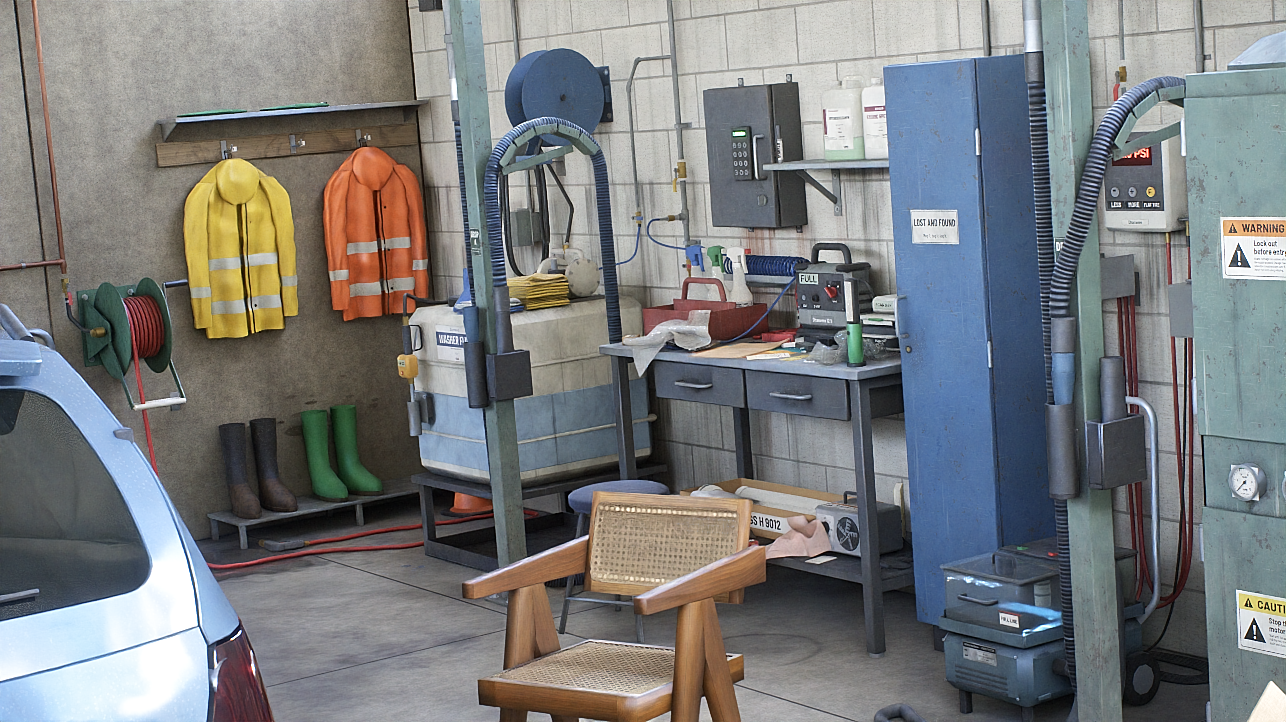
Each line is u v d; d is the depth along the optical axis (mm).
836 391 6464
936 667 6348
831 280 7090
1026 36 5146
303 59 9320
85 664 2825
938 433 6299
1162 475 6248
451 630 7257
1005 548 5913
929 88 6129
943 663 6384
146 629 2908
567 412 8029
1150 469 6284
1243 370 4795
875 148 6827
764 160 7374
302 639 7293
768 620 7058
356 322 9546
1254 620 4866
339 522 9344
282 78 9269
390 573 8229
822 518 6887
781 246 7590
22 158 8638
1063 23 5024
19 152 8630
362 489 9307
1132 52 6124
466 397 8060
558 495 9090
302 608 7756
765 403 6767
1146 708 5791
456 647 7023
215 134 9107
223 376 9196
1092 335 5135
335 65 9410
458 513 9233
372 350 9600
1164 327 6165
